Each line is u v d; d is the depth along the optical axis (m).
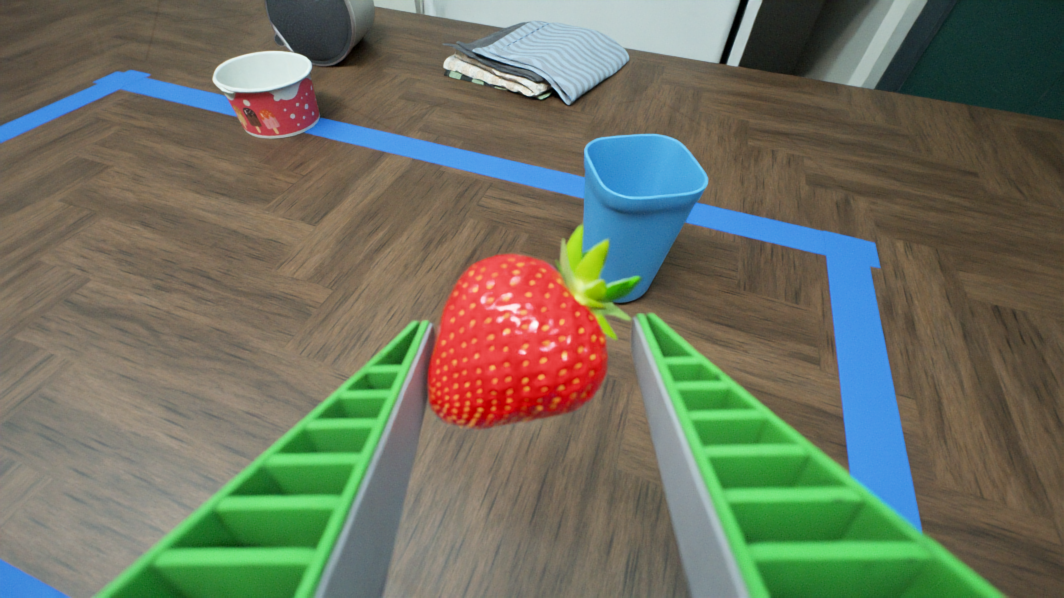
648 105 0.525
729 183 0.427
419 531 0.224
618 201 0.245
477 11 0.822
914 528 0.058
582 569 0.215
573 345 0.086
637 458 0.251
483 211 0.389
